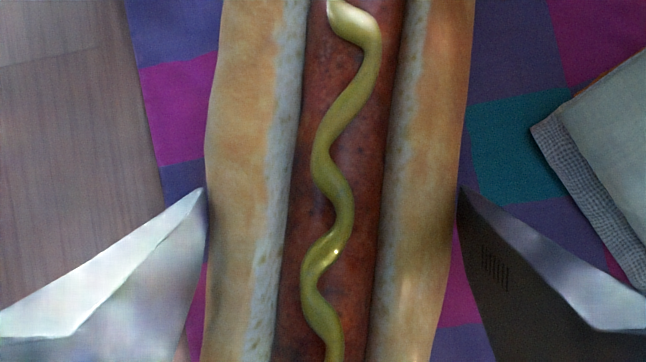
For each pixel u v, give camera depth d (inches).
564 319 3.16
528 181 6.08
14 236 6.34
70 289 3.28
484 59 6.19
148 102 6.33
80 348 2.95
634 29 6.13
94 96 6.40
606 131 5.49
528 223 6.05
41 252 6.32
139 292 3.60
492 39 6.20
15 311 3.06
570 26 6.16
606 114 5.50
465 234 4.71
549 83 6.13
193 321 6.15
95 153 6.36
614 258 5.98
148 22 6.39
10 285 6.31
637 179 5.50
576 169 5.80
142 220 6.29
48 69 6.45
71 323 2.95
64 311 3.06
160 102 6.33
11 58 6.48
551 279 3.34
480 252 4.34
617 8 6.15
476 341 6.00
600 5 6.16
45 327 2.92
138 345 3.64
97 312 3.10
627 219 5.59
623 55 6.12
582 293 3.19
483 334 6.00
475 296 4.54
